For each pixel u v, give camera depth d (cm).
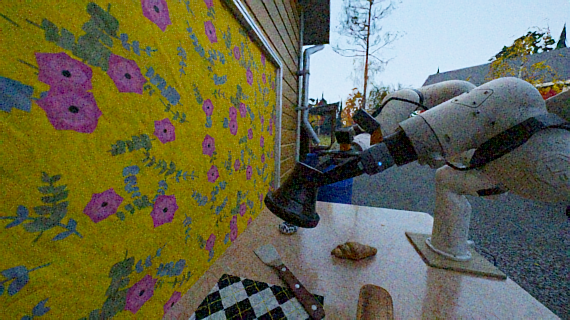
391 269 56.0
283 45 133.7
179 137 41.4
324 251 63.9
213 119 53.0
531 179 19.0
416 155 26.1
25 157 20.6
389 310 41.9
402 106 56.0
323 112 330.8
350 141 48.9
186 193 44.4
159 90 36.1
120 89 29.5
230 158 63.2
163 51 36.5
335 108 264.8
